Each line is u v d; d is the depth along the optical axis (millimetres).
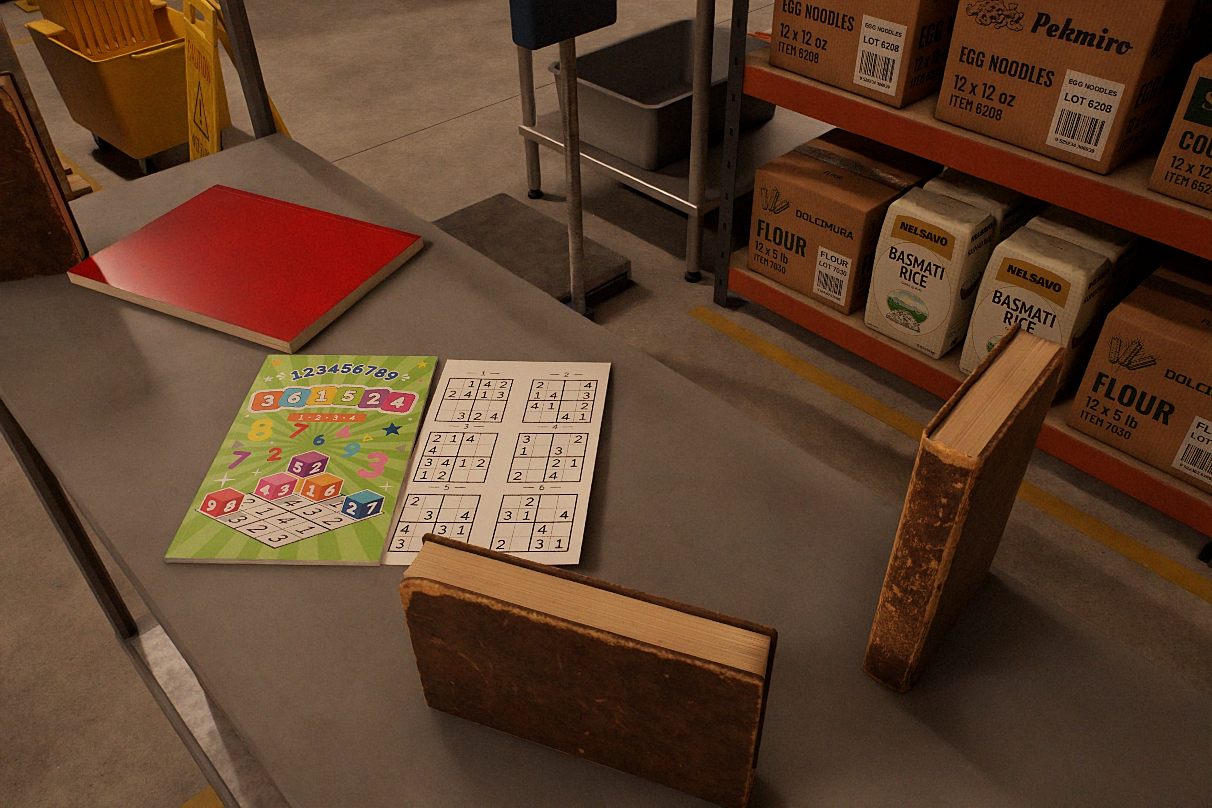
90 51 2907
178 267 865
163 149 2827
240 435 697
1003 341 479
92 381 757
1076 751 499
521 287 852
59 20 2759
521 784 491
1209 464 1618
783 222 2082
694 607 431
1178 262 1745
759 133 2572
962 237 1775
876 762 497
